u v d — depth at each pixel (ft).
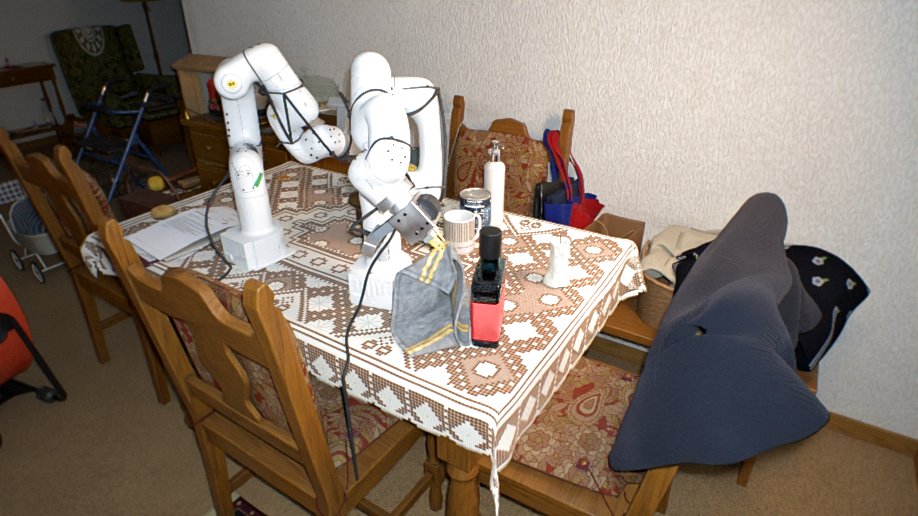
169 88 16.608
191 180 9.128
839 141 4.989
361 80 3.306
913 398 5.518
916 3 4.287
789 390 2.331
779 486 5.437
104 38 16.498
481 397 3.061
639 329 5.438
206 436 4.392
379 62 3.363
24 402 6.528
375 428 4.107
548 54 6.173
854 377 5.768
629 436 2.976
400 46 7.205
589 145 6.355
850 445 5.894
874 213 5.064
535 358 3.380
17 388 6.578
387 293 3.822
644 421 2.823
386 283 3.784
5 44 15.297
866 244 5.206
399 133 3.089
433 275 3.410
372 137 3.037
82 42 15.943
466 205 4.821
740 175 5.591
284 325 2.807
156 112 15.063
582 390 4.438
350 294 3.932
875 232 5.122
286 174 6.515
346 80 7.951
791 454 5.803
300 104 4.078
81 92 15.595
